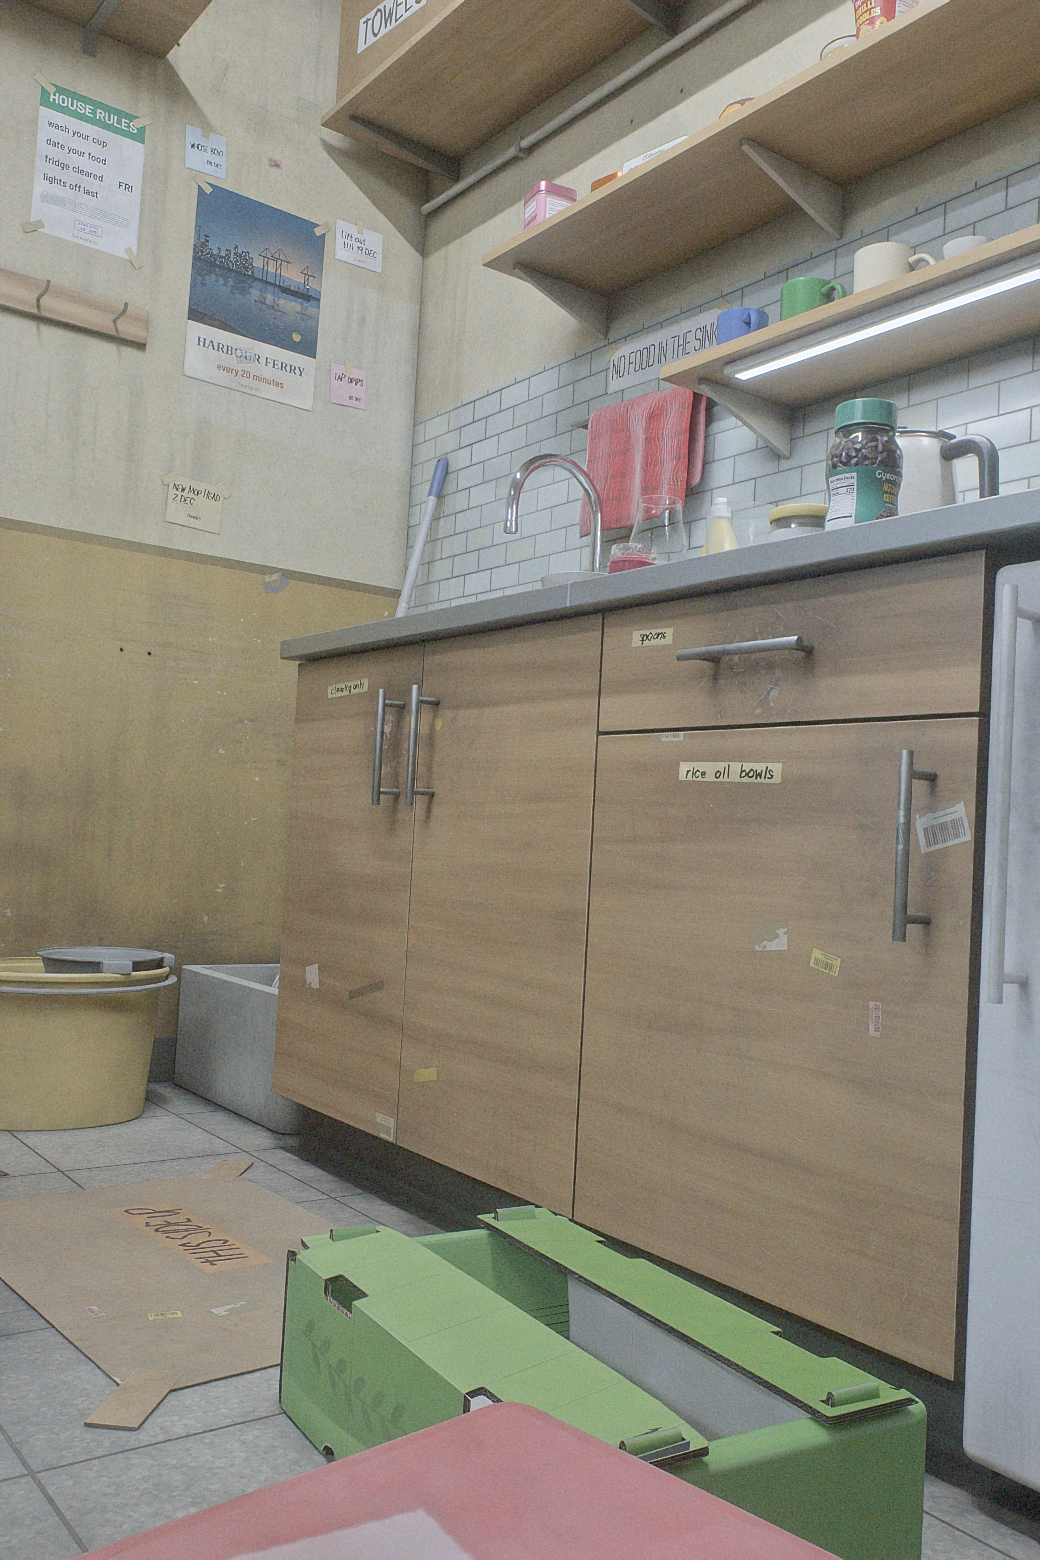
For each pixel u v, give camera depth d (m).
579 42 2.497
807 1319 1.238
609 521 2.343
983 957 1.104
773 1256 1.276
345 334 2.935
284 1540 0.197
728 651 1.323
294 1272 1.194
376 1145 2.001
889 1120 1.179
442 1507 0.209
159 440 2.676
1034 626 1.085
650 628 1.486
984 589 1.139
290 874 2.166
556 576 1.778
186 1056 2.608
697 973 1.387
